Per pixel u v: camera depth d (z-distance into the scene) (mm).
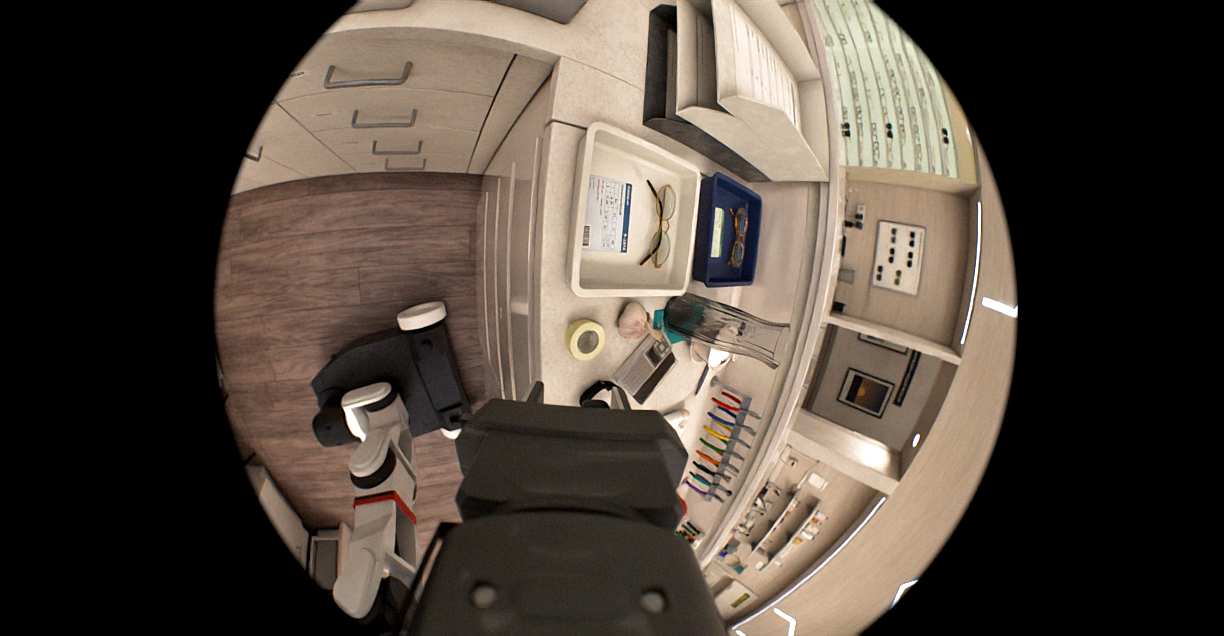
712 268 507
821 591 1245
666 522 76
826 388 2834
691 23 247
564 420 117
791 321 515
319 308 639
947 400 805
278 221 437
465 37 170
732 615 2407
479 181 937
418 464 1017
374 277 775
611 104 295
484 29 170
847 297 1726
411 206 801
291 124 169
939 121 584
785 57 299
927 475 817
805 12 269
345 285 701
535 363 359
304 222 525
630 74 294
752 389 606
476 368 1134
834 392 2733
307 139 249
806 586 1408
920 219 1092
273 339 496
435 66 220
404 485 433
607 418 123
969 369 675
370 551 205
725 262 532
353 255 699
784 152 324
